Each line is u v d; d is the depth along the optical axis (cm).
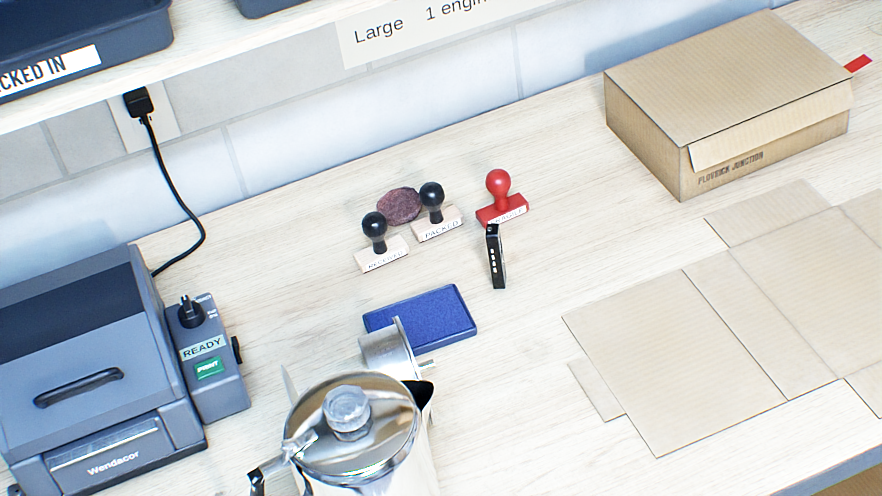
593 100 164.9
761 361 127.8
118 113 145.4
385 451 107.5
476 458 124.0
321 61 152.8
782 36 154.6
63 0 121.8
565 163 156.1
